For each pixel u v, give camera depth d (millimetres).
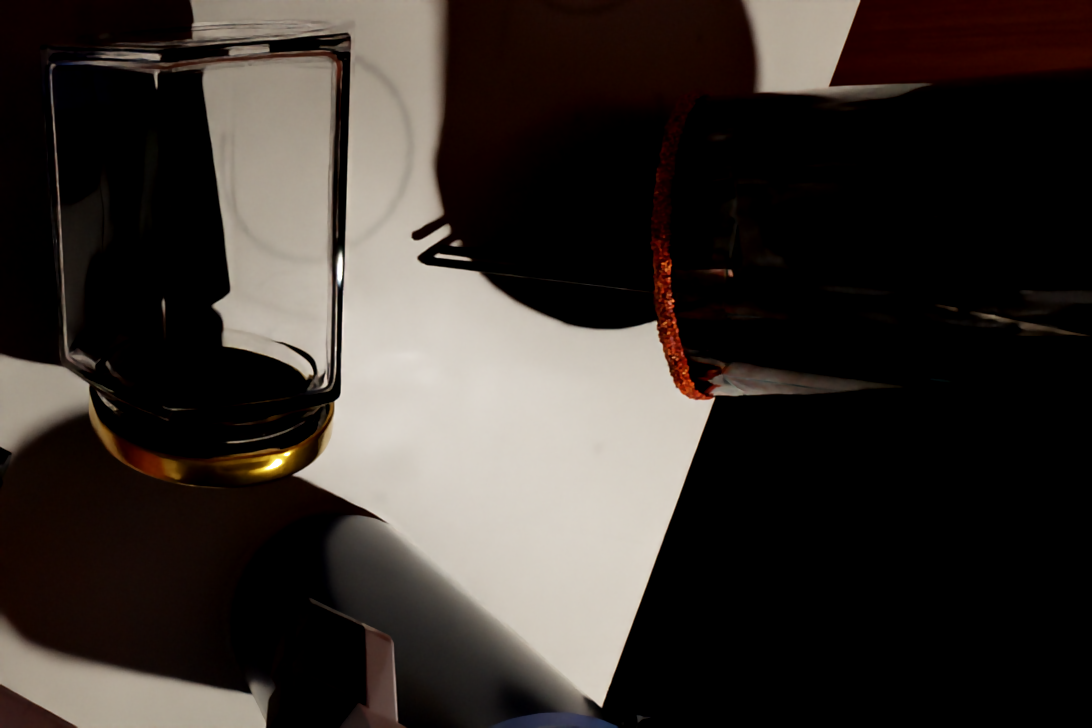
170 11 237
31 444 248
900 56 433
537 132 258
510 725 173
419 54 249
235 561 263
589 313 269
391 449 265
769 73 266
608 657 288
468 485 271
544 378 270
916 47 414
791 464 619
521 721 174
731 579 639
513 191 259
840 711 553
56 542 254
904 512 547
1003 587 493
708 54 262
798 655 584
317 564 240
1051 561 477
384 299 258
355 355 259
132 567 259
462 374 265
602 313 269
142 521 257
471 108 253
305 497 264
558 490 276
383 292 258
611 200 264
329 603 225
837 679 559
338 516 260
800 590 593
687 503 687
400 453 266
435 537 272
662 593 688
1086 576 462
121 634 261
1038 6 334
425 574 229
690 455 282
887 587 546
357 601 220
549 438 273
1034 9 338
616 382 274
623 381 274
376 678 127
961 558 514
